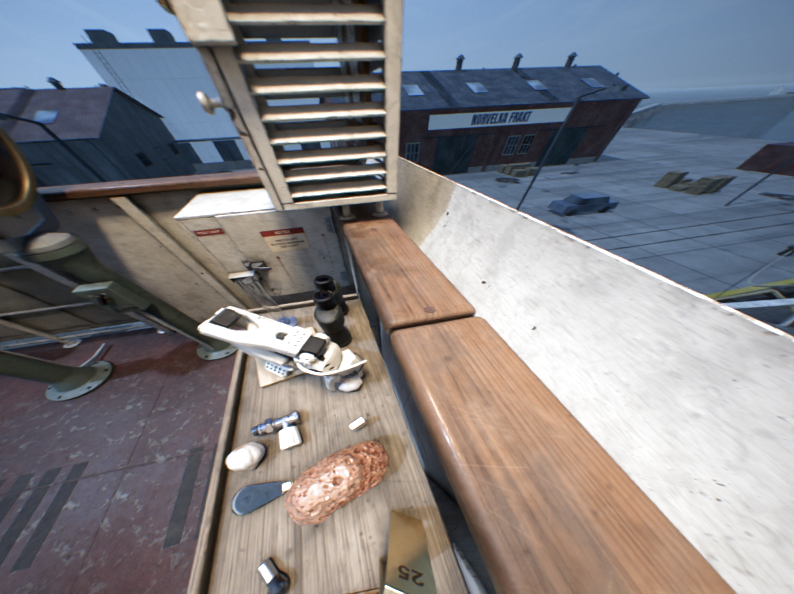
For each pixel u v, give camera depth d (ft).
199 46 0.790
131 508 2.978
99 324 4.859
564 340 0.869
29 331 4.507
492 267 1.176
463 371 0.688
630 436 0.695
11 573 2.589
